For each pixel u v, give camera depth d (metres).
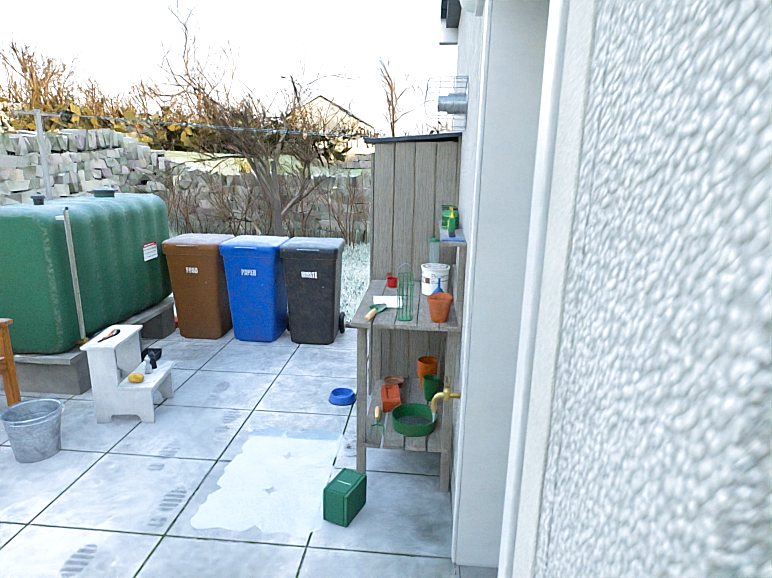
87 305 3.454
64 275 3.217
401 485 2.566
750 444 0.259
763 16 0.254
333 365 4.013
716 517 0.277
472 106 2.218
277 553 2.113
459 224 2.770
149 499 2.423
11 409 2.745
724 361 0.275
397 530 2.257
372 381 3.355
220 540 2.187
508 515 0.822
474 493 1.980
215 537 2.193
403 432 2.561
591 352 0.495
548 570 0.622
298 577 1.997
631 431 0.393
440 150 2.948
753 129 0.258
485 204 1.697
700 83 0.312
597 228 0.492
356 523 2.295
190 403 3.359
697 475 0.297
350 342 4.513
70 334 3.296
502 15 1.550
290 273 4.211
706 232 0.298
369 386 3.371
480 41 1.941
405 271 3.148
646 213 0.382
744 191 0.263
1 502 2.380
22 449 2.648
